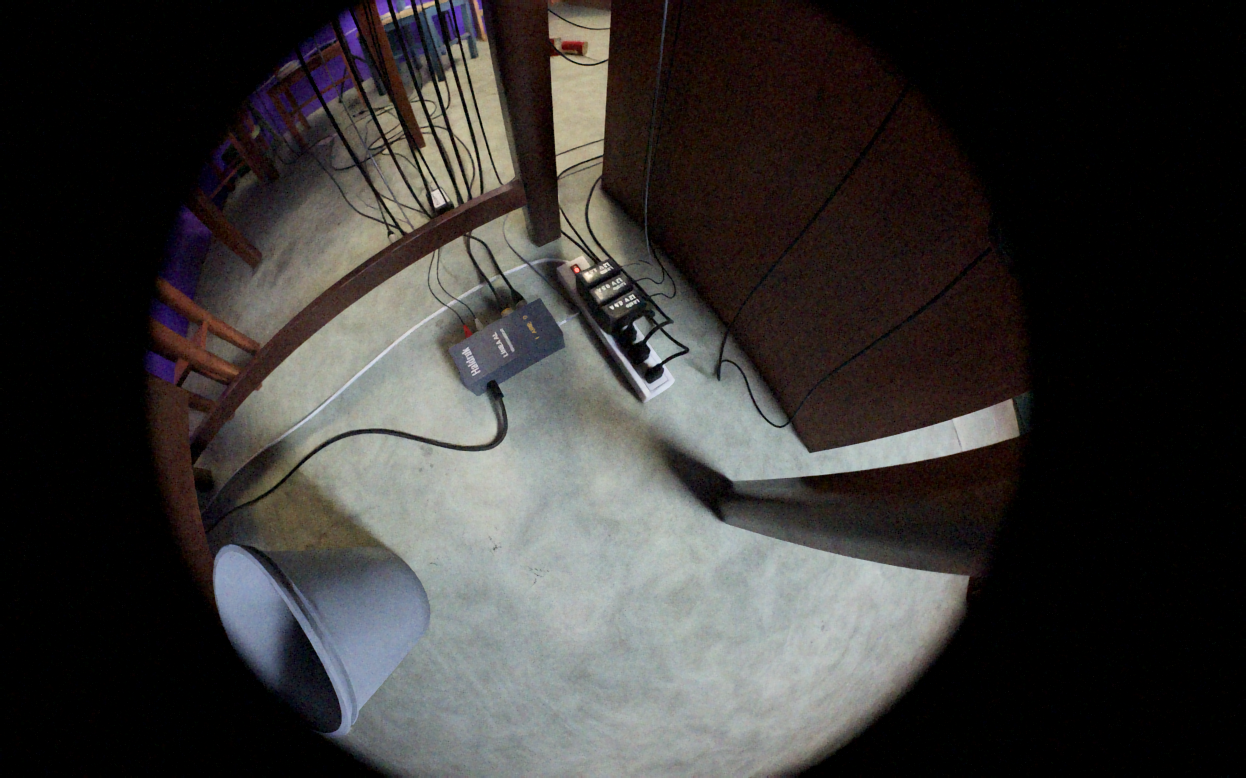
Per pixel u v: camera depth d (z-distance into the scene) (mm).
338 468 482
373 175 722
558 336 499
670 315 576
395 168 724
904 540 125
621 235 629
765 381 542
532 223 554
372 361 537
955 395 191
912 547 118
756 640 403
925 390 233
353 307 580
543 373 541
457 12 1001
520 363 506
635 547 462
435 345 554
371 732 288
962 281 143
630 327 469
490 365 478
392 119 846
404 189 688
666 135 401
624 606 433
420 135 710
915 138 113
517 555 456
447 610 420
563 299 582
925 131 98
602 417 521
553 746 330
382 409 518
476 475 491
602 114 790
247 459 470
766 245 377
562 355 551
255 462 470
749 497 371
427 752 291
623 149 513
